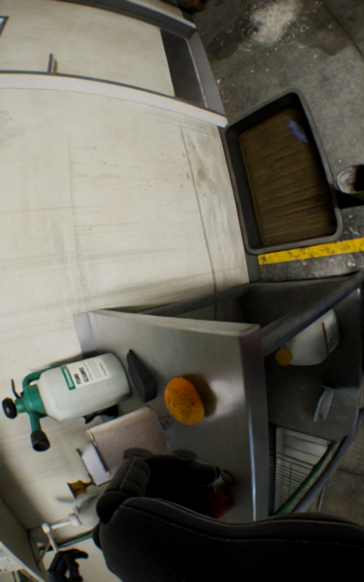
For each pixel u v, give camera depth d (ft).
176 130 3.372
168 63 3.851
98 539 0.210
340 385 2.486
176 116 3.399
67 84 2.345
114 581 1.854
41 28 2.284
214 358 0.969
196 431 1.160
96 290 2.533
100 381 1.644
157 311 2.645
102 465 1.010
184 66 4.113
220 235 3.707
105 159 2.676
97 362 1.755
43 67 2.417
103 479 1.167
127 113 2.882
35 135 2.162
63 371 1.597
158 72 3.683
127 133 2.871
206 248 3.512
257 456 0.882
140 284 2.853
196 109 3.662
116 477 0.300
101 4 2.792
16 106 1.994
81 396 1.530
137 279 2.835
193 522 0.193
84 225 2.498
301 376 2.939
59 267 2.313
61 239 2.341
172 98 3.342
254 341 0.891
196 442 1.178
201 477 0.354
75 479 2.070
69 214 2.403
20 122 2.044
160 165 3.148
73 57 2.689
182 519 0.197
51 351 2.184
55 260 2.292
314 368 2.777
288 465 3.993
